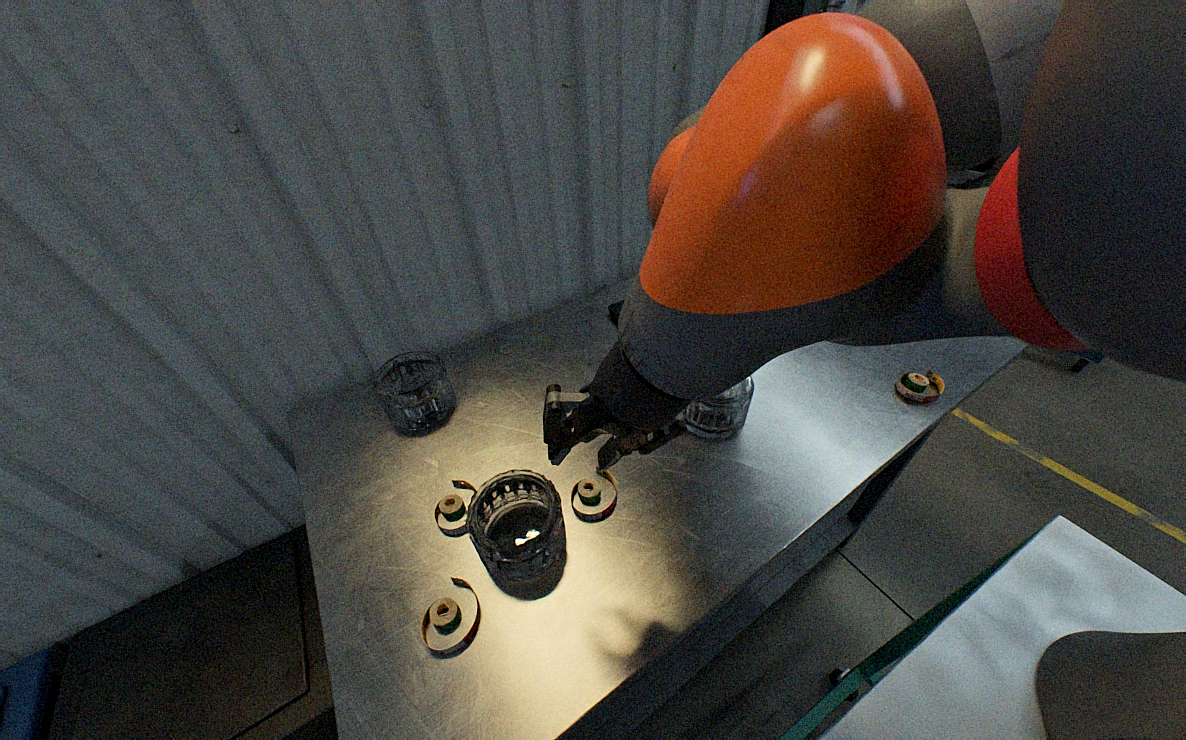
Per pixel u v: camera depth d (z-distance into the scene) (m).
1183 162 0.072
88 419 0.687
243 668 0.747
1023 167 0.106
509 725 0.466
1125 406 1.924
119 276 0.601
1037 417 1.892
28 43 0.476
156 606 0.837
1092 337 0.107
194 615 0.812
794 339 0.231
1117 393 1.981
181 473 0.806
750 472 0.689
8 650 0.815
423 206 0.778
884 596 1.380
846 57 0.163
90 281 0.588
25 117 0.504
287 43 0.580
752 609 1.200
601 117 0.881
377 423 0.789
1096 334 0.104
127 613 0.830
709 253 0.210
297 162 0.635
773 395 0.809
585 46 0.769
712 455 0.715
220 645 0.774
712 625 1.174
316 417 0.805
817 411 0.777
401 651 0.520
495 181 0.832
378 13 0.608
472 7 0.667
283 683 0.728
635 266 1.168
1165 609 0.525
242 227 0.652
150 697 0.724
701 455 0.716
